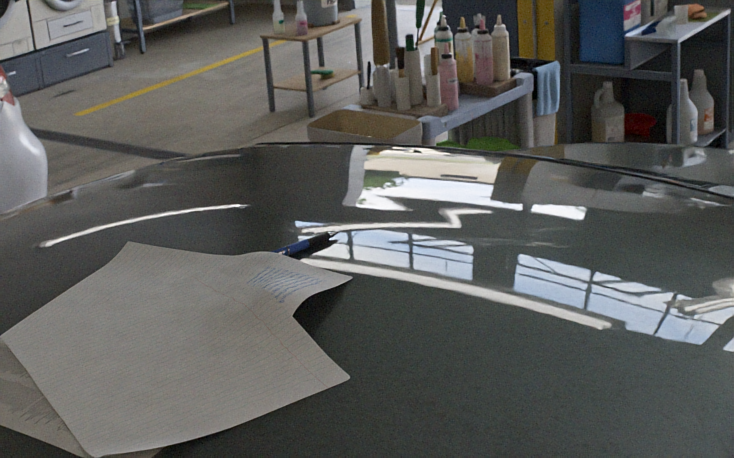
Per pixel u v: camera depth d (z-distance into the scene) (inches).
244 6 442.48
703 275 52.29
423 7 163.77
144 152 281.06
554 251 54.25
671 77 217.90
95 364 46.19
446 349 45.54
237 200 63.24
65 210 65.44
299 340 45.90
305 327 47.67
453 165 69.93
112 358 46.47
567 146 121.78
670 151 115.05
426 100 169.62
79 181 264.68
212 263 54.21
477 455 39.39
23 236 61.71
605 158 114.15
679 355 45.18
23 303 52.59
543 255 53.72
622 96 252.85
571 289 50.18
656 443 40.25
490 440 40.12
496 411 41.64
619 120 235.24
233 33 398.85
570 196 62.82
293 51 365.93
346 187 64.67
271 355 45.39
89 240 59.35
